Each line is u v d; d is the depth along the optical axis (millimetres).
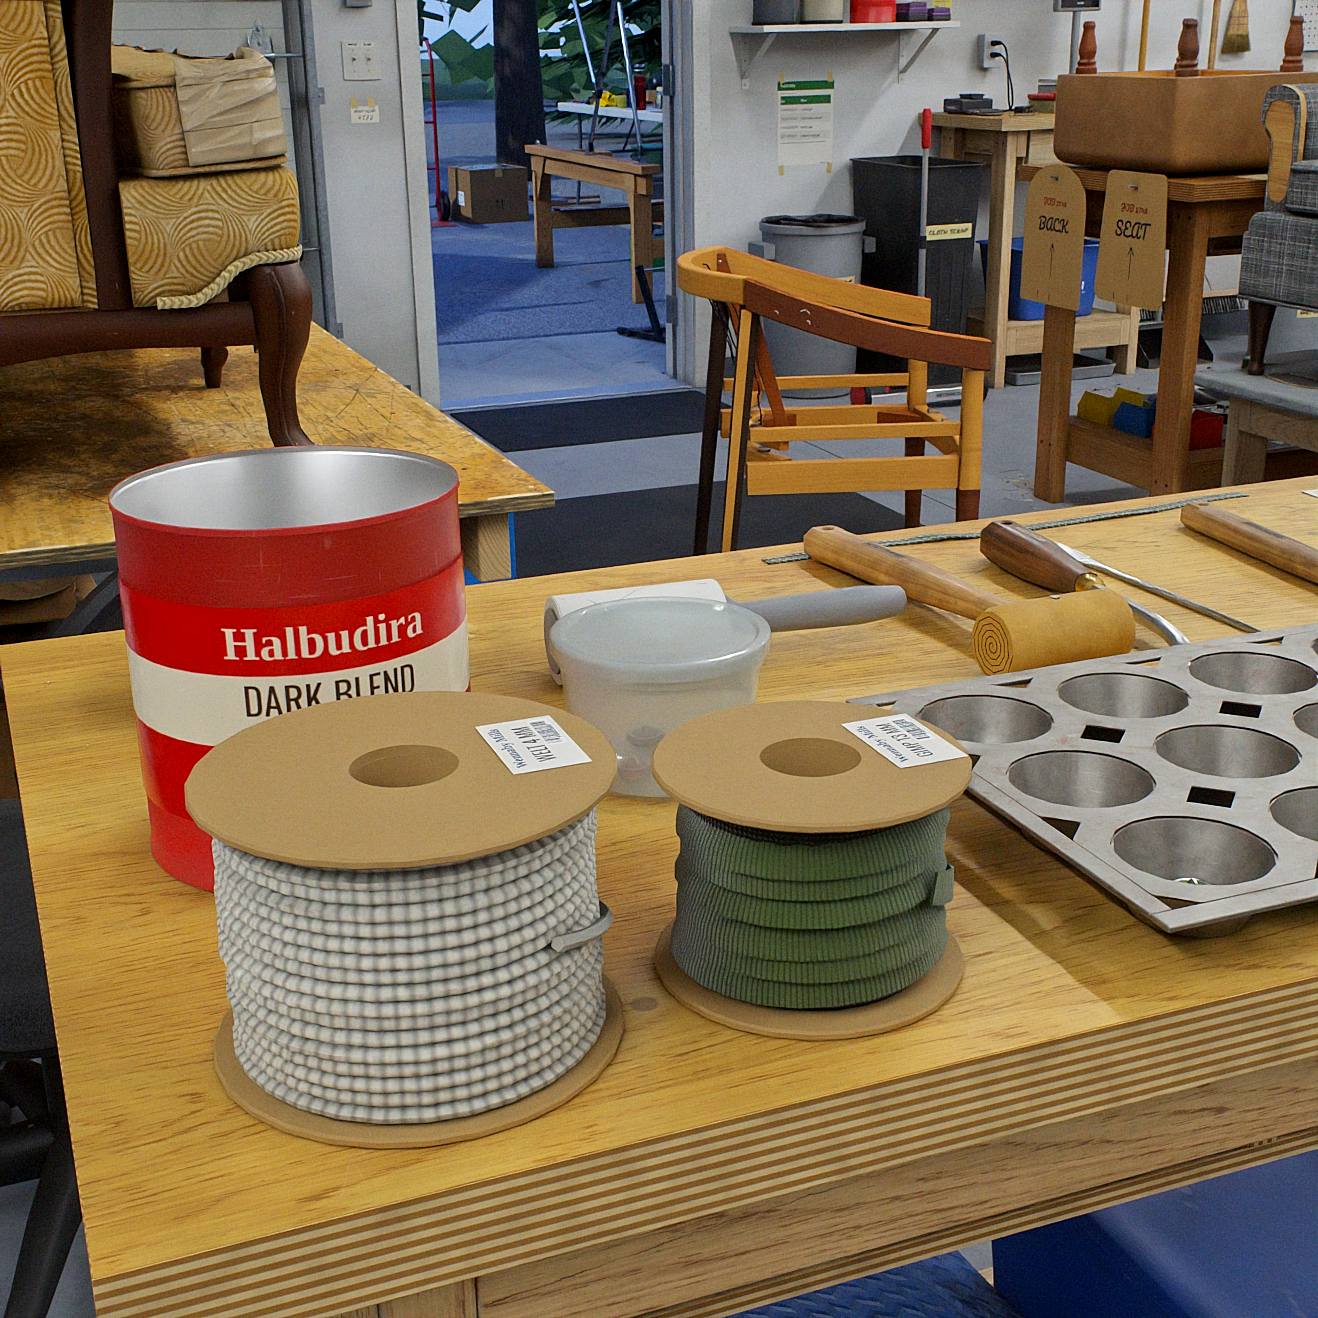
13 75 1749
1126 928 752
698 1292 725
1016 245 6457
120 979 727
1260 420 3957
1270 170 3898
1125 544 1295
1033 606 1020
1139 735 874
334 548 743
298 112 5523
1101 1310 1301
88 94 1786
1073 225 4353
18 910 1758
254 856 606
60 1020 698
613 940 749
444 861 580
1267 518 1354
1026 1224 839
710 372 4101
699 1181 631
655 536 4487
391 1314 673
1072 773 858
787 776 684
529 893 614
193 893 798
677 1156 624
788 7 5814
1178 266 4122
